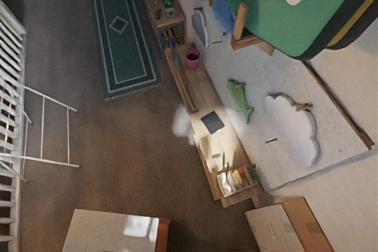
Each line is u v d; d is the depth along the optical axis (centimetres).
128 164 184.3
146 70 231.0
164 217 164.4
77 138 196.8
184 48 191.1
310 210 94.0
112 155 188.4
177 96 215.3
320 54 64.5
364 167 61.3
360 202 66.5
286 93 81.9
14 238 157.3
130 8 279.7
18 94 213.7
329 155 69.5
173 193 172.4
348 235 76.1
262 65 92.5
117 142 194.0
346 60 56.9
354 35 44.8
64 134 199.1
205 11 140.2
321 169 79.7
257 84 101.8
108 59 239.7
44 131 201.0
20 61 236.5
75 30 263.9
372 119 54.8
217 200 169.1
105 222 101.6
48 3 290.0
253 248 153.6
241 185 132.5
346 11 36.6
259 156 125.0
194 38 185.9
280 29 51.3
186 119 203.0
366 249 69.9
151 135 196.3
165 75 228.0
